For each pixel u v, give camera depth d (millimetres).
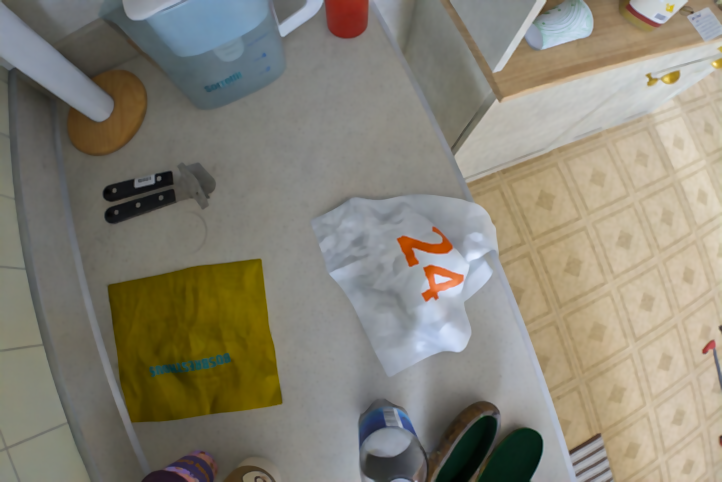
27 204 438
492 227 543
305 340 502
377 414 421
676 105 1532
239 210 528
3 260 378
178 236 524
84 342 469
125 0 321
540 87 585
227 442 482
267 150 541
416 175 534
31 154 472
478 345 499
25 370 354
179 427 484
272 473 448
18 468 283
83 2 433
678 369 1350
